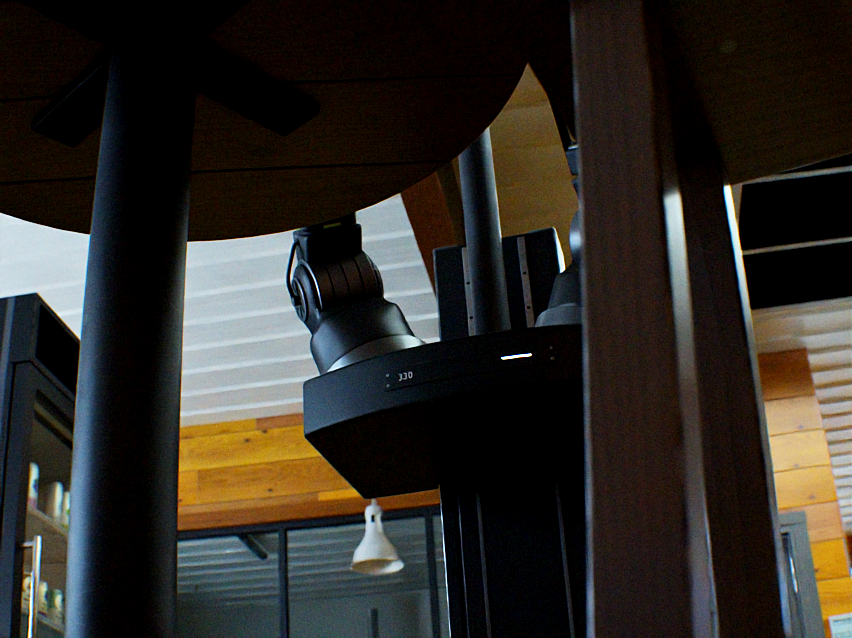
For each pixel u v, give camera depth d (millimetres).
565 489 1632
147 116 908
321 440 1509
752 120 653
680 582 378
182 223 890
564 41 586
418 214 4367
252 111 1076
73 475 783
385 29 1002
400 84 1069
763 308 6197
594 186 481
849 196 5262
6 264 5341
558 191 5164
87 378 808
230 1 944
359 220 5267
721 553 600
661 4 565
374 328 1551
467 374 1425
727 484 610
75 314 5804
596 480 411
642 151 480
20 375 3144
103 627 717
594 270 459
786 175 5072
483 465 1625
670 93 628
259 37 998
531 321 1763
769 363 6742
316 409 1499
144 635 723
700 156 672
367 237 5394
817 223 5459
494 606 1581
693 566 385
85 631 718
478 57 1043
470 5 981
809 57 605
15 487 2987
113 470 767
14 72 1007
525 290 1788
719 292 643
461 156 1807
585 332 446
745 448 611
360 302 1612
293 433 7021
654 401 418
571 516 1613
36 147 1107
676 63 606
